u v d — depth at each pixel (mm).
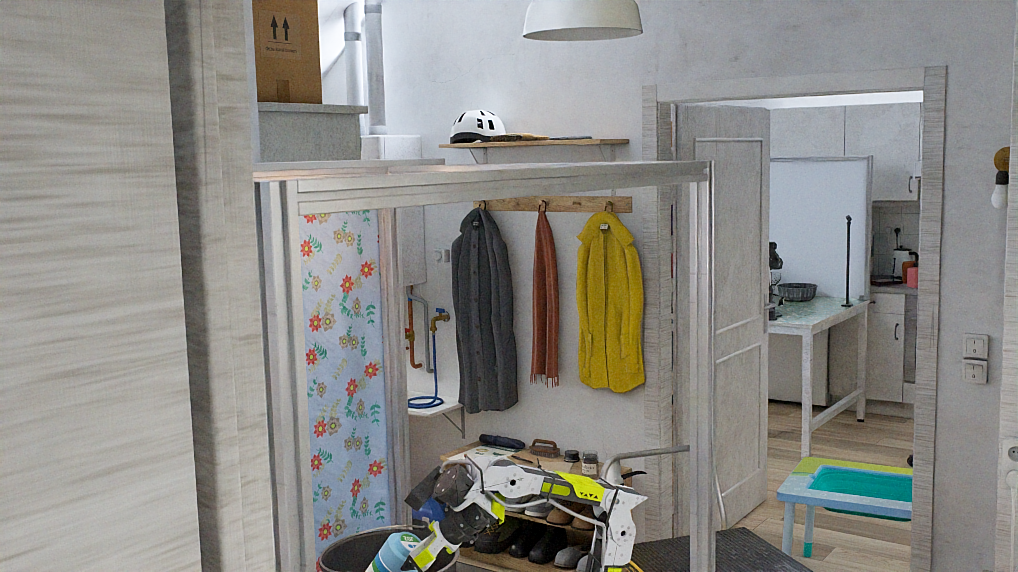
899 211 7187
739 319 4867
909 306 6670
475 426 4895
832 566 4455
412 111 4892
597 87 4279
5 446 411
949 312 3559
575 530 4286
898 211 7191
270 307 1084
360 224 2449
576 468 4407
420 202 1264
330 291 2373
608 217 4211
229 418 538
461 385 4808
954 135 3481
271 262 1075
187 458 483
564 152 4413
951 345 3568
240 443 557
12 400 412
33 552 423
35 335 419
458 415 4950
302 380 1117
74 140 428
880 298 6772
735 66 3912
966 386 3555
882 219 7262
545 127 4456
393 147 4715
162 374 470
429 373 4993
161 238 465
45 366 423
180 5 508
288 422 1103
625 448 4410
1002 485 2503
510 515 4484
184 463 482
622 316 4260
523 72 4489
